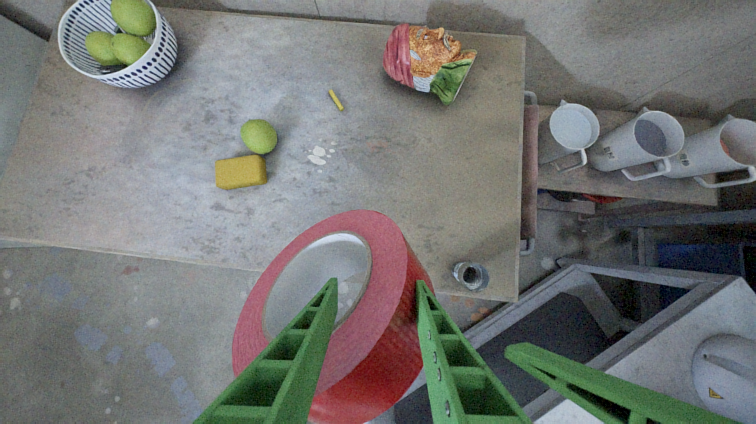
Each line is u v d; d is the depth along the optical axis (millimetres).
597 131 653
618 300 1230
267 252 513
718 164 660
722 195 1288
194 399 1205
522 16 557
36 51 775
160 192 538
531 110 613
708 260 938
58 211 537
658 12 514
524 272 1260
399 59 475
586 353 969
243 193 534
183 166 546
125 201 537
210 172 543
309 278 200
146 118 566
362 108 557
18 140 565
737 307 610
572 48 626
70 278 1309
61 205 539
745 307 610
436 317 105
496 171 528
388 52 479
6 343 1266
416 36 458
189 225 526
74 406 1213
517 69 563
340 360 114
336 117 556
